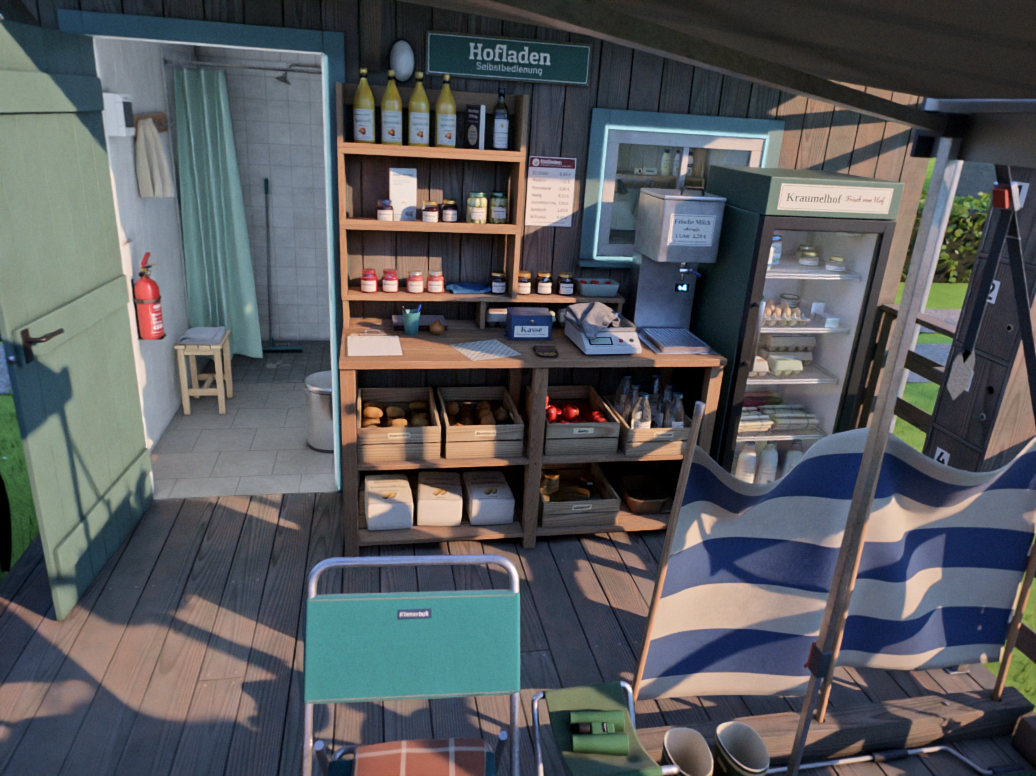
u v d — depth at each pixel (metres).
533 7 0.628
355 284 3.316
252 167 5.341
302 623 2.731
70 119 2.610
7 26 2.229
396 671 1.604
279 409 4.569
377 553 3.183
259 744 2.213
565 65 3.143
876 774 2.249
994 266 1.315
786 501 2.077
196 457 3.908
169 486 3.607
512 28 3.067
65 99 2.539
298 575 3.003
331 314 3.388
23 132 2.326
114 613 2.720
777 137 3.441
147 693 2.371
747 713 2.449
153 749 2.173
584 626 2.814
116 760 2.130
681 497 1.872
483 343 3.120
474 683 1.624
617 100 3.255
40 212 2.434
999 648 2.366
